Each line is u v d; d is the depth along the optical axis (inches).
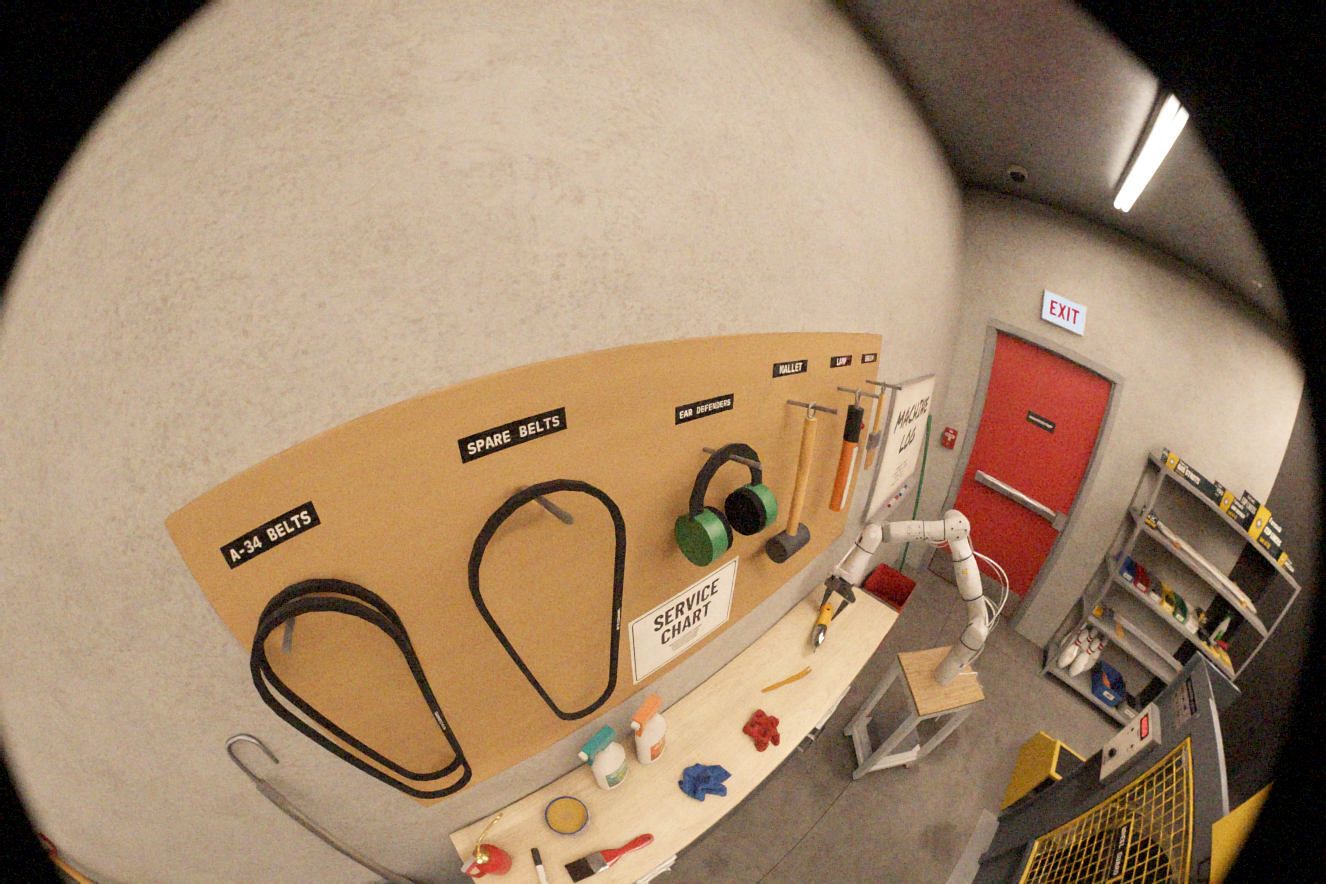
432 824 24.87
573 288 15.24
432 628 17.43
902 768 57.02
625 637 28.15
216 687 9.80
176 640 7.82
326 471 11.36
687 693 42.57
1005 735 54.35
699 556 23.74
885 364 41.01
